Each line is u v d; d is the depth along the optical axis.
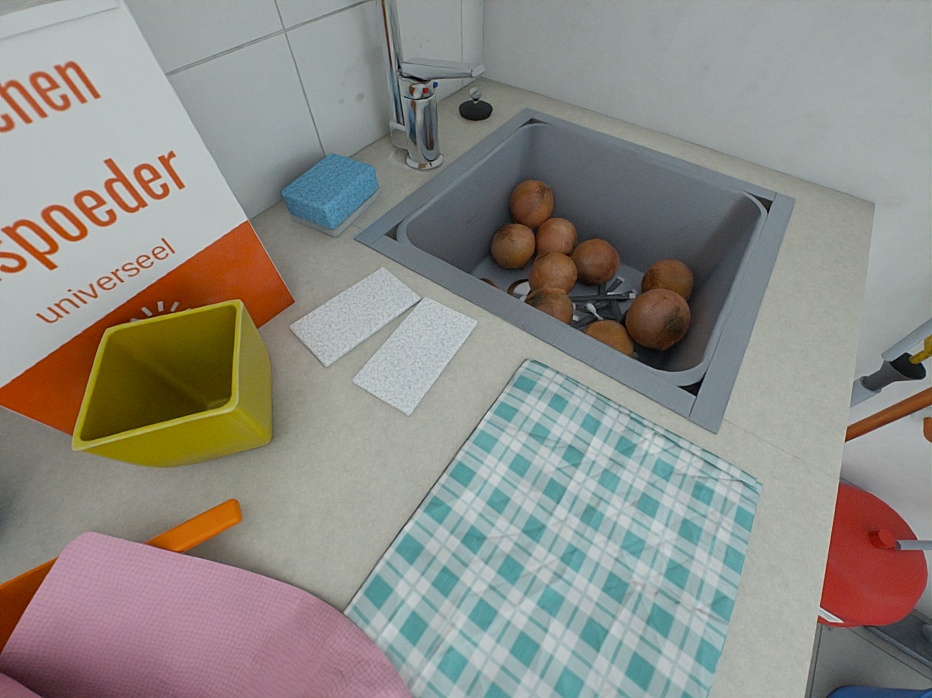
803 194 0.483
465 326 0.350
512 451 0.286
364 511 0.267
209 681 0.211
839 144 0.458
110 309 0.248
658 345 0.464
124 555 0.204
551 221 0.606
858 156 0.456
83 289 0.230
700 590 0.236
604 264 0.570
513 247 0.589
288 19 0.369
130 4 0.275
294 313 0.364
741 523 0.258
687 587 0.237
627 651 0.220
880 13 0.371
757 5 0.418
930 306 0.516
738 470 0.282
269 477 0.279
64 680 0.193
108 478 0.276
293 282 0.386
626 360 0.336
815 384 0.328
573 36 0.543
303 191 0.405
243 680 0.212
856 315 0.372
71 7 0.168
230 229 0.283
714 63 0.474
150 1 0.284
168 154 0.229
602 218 0.615
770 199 0.472
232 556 0.250
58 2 0.164
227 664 0.216
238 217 0.283
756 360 0.341
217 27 0.326
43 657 0.188
